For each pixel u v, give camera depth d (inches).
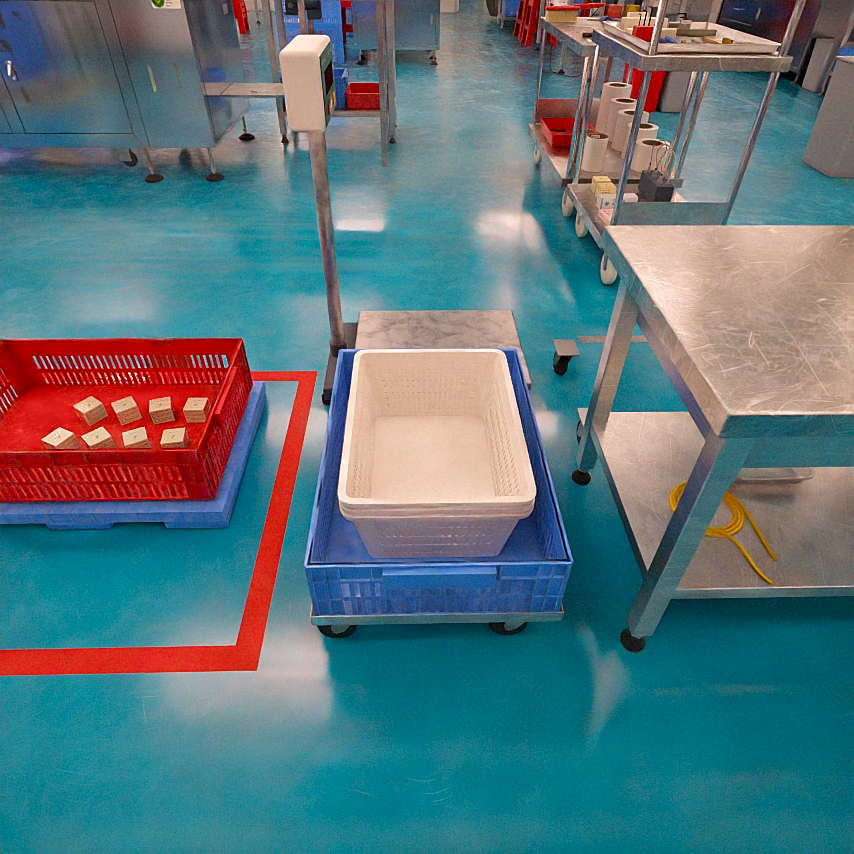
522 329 77.16
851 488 44.88
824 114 127.23
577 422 62.68
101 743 37.61
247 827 34.19
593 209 89.30
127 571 47.64
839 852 33.56
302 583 46.94
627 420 50.84
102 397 60.47
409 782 36.08
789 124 161.61
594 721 38.98
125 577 47.20
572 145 96.98
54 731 38.14
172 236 99.02
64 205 109.40
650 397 66.18
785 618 45.00
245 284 86.03
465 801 35.33
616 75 213.92
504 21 336.46
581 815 34.83
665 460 47.05
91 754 37.11
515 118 163.52
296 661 41.95
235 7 278.96
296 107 46.92
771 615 45.18
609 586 47.03
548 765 36.90
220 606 45.28
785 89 197.89
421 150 138.96
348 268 90.43
